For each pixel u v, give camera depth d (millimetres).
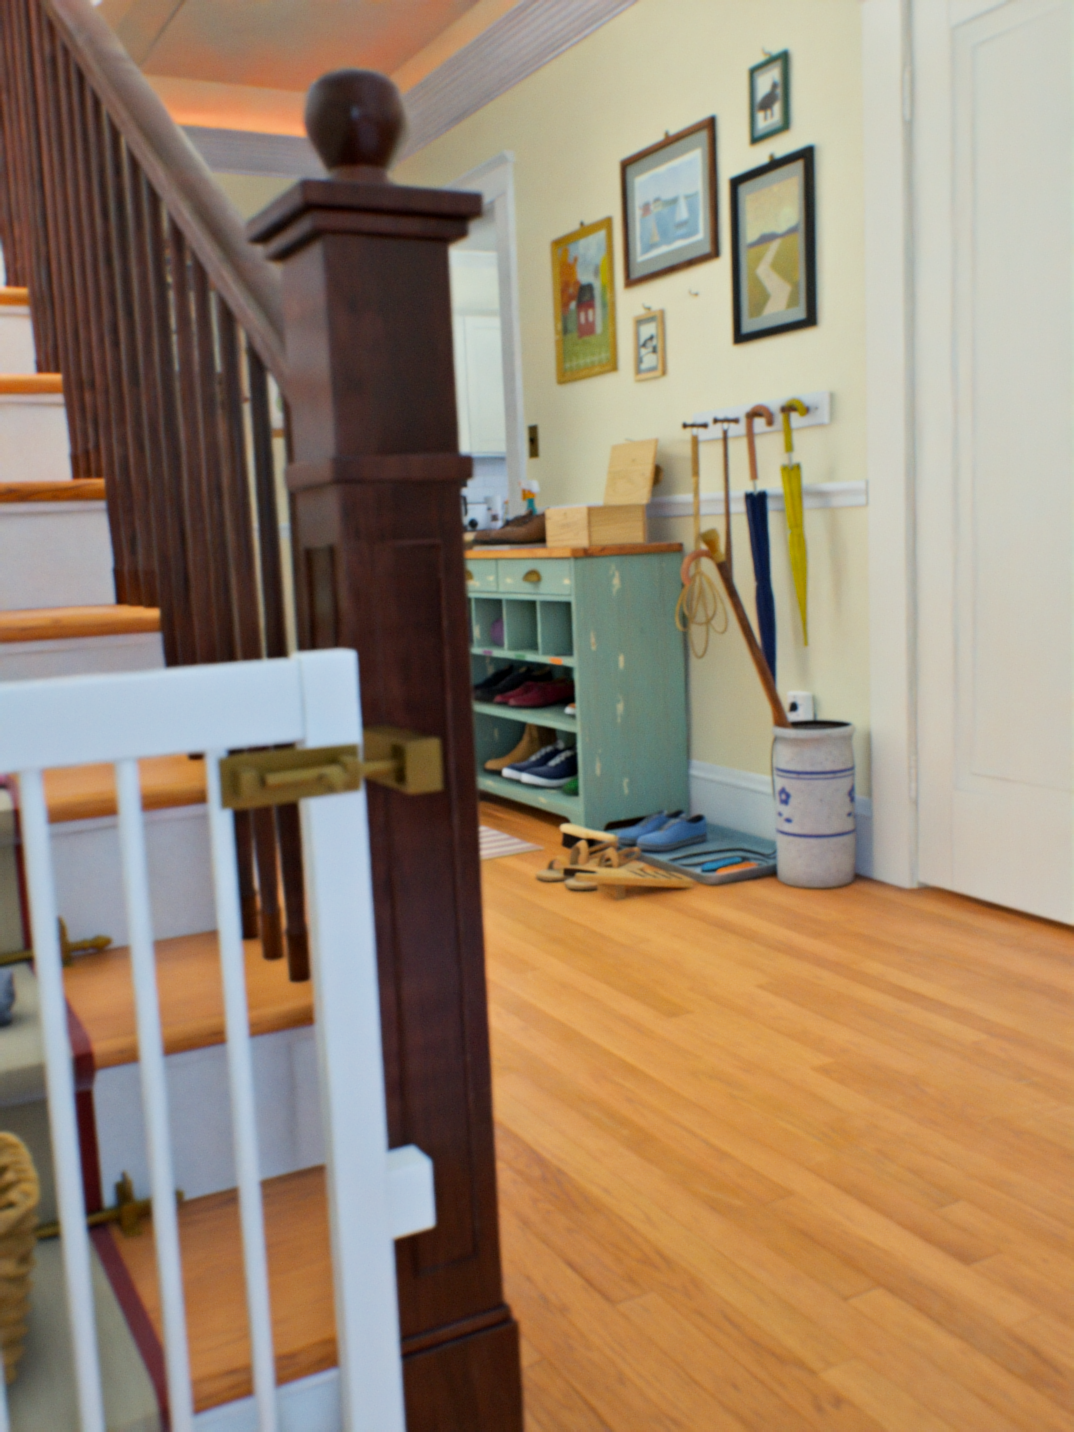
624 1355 1474
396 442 1123
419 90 4954
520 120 4588
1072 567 2791
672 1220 1756
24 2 2381
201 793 1684
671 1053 2314
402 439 1125
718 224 3686
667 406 3992
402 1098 1183
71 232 2263
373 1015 1086
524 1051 2353
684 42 3743
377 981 1161
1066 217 2718
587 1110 2101
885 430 3177
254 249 1428
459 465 1142
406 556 1136
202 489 1711
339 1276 1103
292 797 1033
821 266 3346
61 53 2143
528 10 4231
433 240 1121
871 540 3256
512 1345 1248
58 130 2239
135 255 1844
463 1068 1208
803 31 3317
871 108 3112
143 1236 1374
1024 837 2958
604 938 2985
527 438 4772
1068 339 2743
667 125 3851
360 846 1067
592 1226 1750
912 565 3174
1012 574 2932
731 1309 1551
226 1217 1405
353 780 1031
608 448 4305
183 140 1648
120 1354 1161
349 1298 1100
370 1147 1096
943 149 2963
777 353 3527
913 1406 1368
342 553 1112
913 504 3151
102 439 2135
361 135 1104
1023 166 2798
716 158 3663
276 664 1023
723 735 3911
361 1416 1115
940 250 3000
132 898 995
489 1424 1245
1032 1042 2291
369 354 1105
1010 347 2875
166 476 1795
